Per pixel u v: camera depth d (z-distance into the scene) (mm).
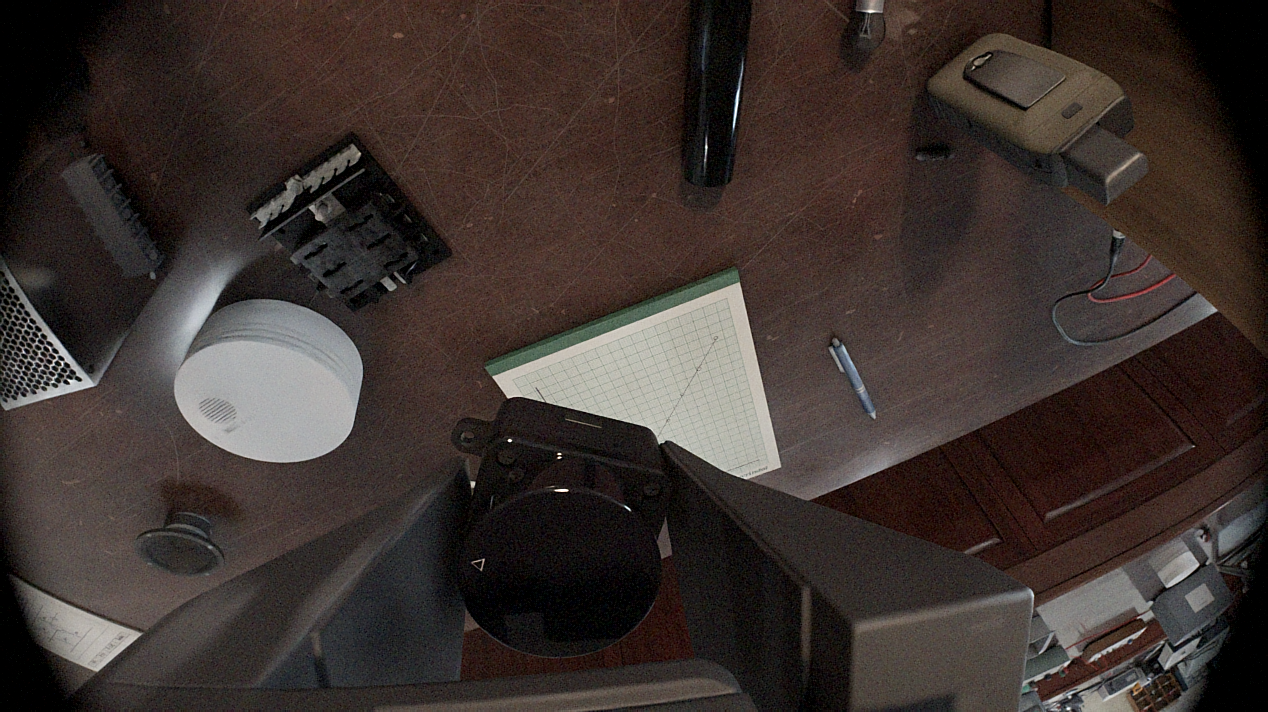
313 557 69
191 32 259
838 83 350
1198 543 1400
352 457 493
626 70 322
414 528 82
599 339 448
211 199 321
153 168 300
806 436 603
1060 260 497
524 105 325
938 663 51
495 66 307
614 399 498
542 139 340
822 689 56
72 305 257
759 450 593
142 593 578
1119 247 408
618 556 97
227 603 57
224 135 298
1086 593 1366
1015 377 608
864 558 62
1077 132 258
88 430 414
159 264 319
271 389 369
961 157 403
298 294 377
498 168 347
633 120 343
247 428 387
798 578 60
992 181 422
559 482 94
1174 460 1386
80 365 258
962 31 338
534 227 379
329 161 310
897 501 1660
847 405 580
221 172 312
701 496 92
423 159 334
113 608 590
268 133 304
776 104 352
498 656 1847
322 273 346
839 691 52
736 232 412
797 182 394
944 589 54
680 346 470
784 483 658
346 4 270
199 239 335
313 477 501
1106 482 1438
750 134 363
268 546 558
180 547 494
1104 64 308
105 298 283
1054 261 496
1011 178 424
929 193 420
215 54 270
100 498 467
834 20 322
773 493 86
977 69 317
